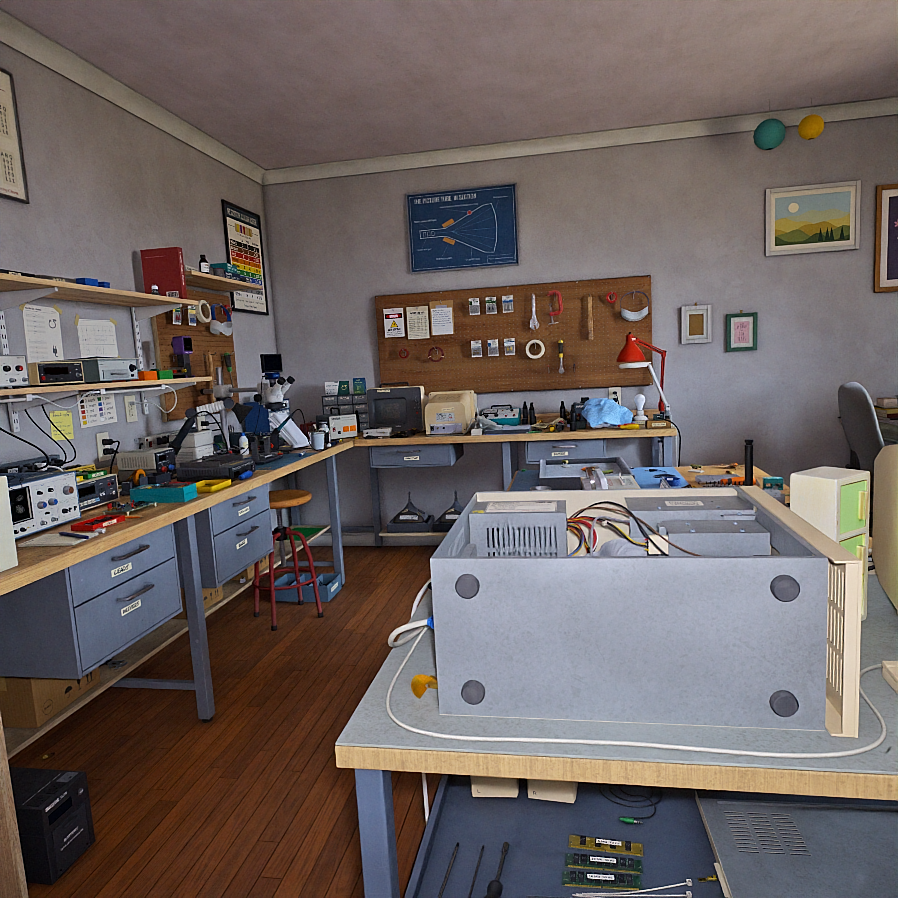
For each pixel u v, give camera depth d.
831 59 3.020
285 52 2.661
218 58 2.680
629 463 4.098
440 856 0.996
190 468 2.575
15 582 1.479
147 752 2.147
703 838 1.002
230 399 3.000
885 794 0.606
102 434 2.743
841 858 0.946
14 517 1.773
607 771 0.650
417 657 0.892
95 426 2.711
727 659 0.679
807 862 0.942
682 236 3.869
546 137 3.869
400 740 0.698
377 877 0.729
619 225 3.921
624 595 0.689
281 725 2.265
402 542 4.416
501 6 2.406
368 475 4.410
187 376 3.005
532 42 2.695
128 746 2.188
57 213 2.545
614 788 1.128
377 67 2.842
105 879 1.611
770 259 3.803
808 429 3.890
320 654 2.809
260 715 2.338
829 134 3.665
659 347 3.975
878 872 0.917
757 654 0.673
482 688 0.723
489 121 3.564
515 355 4.105
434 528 4.084
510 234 4.030
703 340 3.905
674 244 3.882
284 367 4.411
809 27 2.700
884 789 0.606
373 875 0.729
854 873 0.918
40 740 2.255
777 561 0.658
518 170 3.980
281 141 3.692
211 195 3.656
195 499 2.227
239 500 2.546
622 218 3.913
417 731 0.707
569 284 3.991
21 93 2.394
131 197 2.982
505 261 4.057
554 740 0.676
